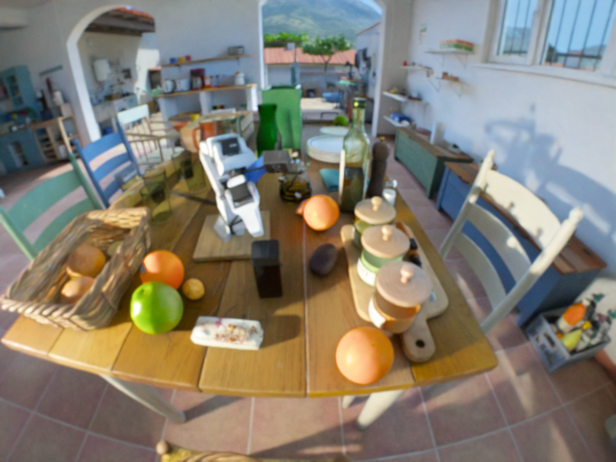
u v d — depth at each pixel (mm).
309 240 568
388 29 3120
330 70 11389
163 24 2906
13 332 297
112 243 531
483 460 623
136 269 463
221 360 327
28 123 3248
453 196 1862
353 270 467
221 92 3619
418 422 789
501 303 549
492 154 655
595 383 745
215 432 760
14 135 3126
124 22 3803
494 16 1542
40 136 3332
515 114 1505
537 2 1085
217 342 339
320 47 9478
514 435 670
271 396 303
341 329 378
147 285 340
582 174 1012
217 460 301
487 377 906
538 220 494
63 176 679
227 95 3654
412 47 3104
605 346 807
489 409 783
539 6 1082
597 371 789
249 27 3076
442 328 369
